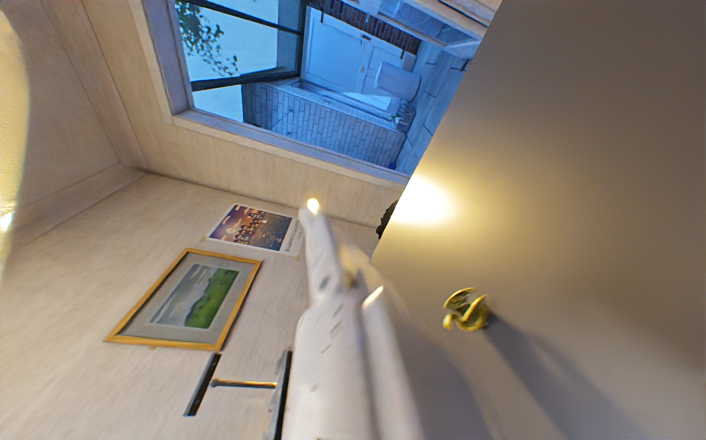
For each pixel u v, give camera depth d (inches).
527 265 7.33
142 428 27.71
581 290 5.75
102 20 39.97
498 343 7.70
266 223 61.06
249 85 108.71
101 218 46.48
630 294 4.87
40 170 40.66
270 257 53.16
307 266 54.78
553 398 5.80
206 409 30.77
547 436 5.73
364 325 2.09
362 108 168.91
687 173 4.48
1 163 35.69
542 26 9.07
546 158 7.55
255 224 59.44
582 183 6.30
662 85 5.15
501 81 10.78
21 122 36.83
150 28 40.78
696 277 4.09
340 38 138.73
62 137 42.73
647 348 4.46
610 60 6.33
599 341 5.18
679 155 4.64
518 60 9.97
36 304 33.08
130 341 32.89
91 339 32.22
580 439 5.11
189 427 29.04
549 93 8.02
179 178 62.59
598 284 5.44
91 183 49.52
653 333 4.43
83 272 38.14
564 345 5.83
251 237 55.72
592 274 5.60
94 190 49.75
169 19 44.02
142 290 39.05
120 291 37.85
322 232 3.28
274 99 112.92
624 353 4.75
